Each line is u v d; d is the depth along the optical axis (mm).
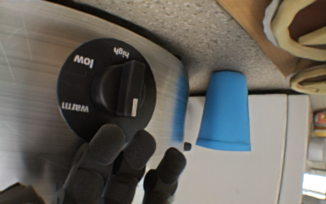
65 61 93
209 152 329
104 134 83
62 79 92
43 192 85
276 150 249
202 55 194
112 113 100
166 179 100
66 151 94
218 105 217
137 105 96
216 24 130
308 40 61
